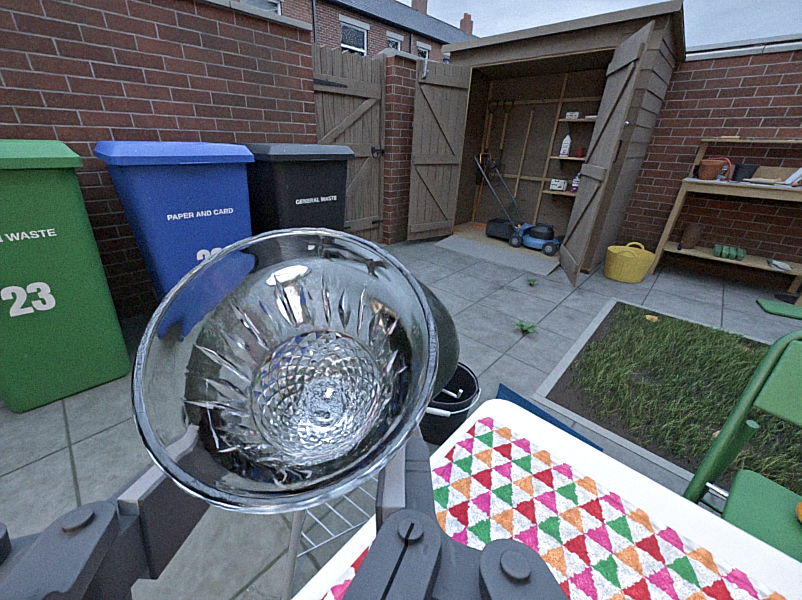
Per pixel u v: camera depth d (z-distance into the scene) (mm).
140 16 1711
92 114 1698
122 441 1266
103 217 1858
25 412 1383
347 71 2793
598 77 3256
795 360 655
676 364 1802
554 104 3584
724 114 2791
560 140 3642
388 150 3308
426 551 60
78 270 1320
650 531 350
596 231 2880
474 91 3803
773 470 1193
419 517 67
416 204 3514
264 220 2086
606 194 2749
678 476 1194
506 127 4010
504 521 355
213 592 856
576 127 3507
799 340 663
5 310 1218
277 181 1819
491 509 367
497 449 438
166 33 1804
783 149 2626
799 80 2481
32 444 1244
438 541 62
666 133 3075
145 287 2116
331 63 2668
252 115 2251
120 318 2071
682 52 2716
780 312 2366
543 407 1488
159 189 1424
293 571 783
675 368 1710
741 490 682
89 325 1415
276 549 949
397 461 85
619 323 2201
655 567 320
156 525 78
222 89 2076
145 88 1814
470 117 3899
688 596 300
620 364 1657
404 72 3083
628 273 2829
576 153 3404
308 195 1964
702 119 2889
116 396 1480
